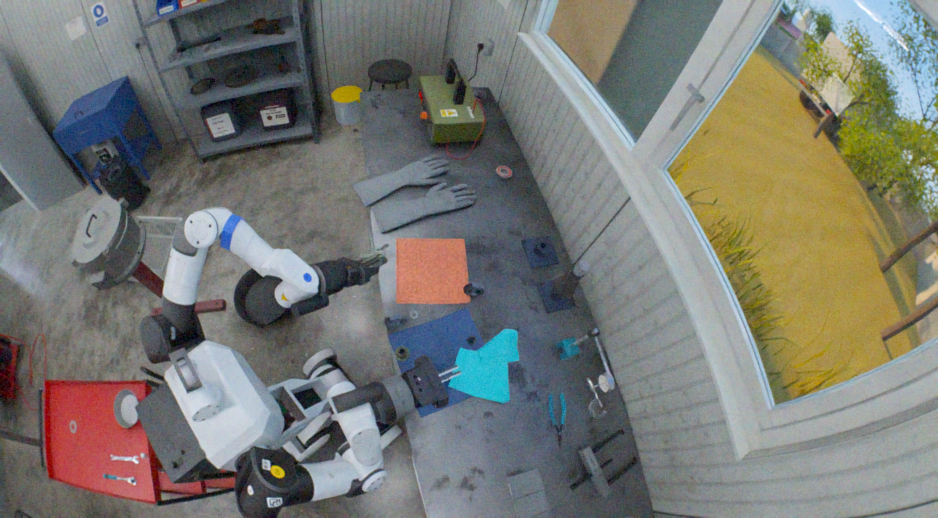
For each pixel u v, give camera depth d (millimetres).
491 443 920
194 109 2217
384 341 1888
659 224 872
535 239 1295
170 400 507
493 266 1221
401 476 1531
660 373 869
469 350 1050
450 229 1269
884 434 208
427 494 817
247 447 534
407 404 639
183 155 2303
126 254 999
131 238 1032
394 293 1111
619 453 942
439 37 2447
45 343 1207
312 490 563
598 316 1168
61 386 662
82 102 1382
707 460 664
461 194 1330
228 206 2138
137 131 2074
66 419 609
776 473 444
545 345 1102
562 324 1149
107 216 928
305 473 578
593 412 994
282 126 2395
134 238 1047
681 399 783
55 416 586
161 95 1937
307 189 2317
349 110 2577
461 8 2009
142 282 1270
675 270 800
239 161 2355
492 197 1379
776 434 499
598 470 878
